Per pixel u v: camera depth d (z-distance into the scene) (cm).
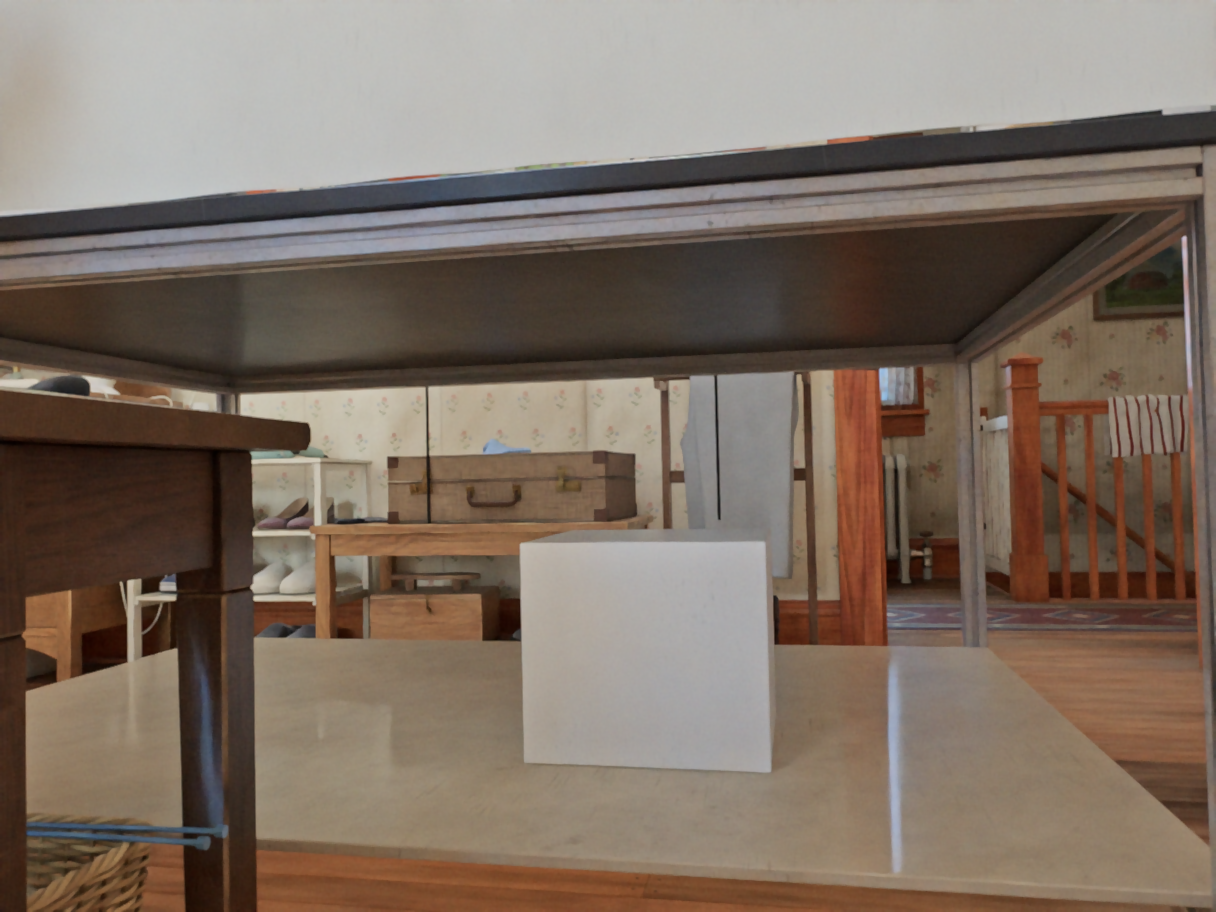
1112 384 500.2
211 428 66.6
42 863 73.3
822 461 274.3
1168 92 71.8
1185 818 155.1
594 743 112.1
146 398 290.8
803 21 77.7
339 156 86.0
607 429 286.6
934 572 513.1
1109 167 74.5
